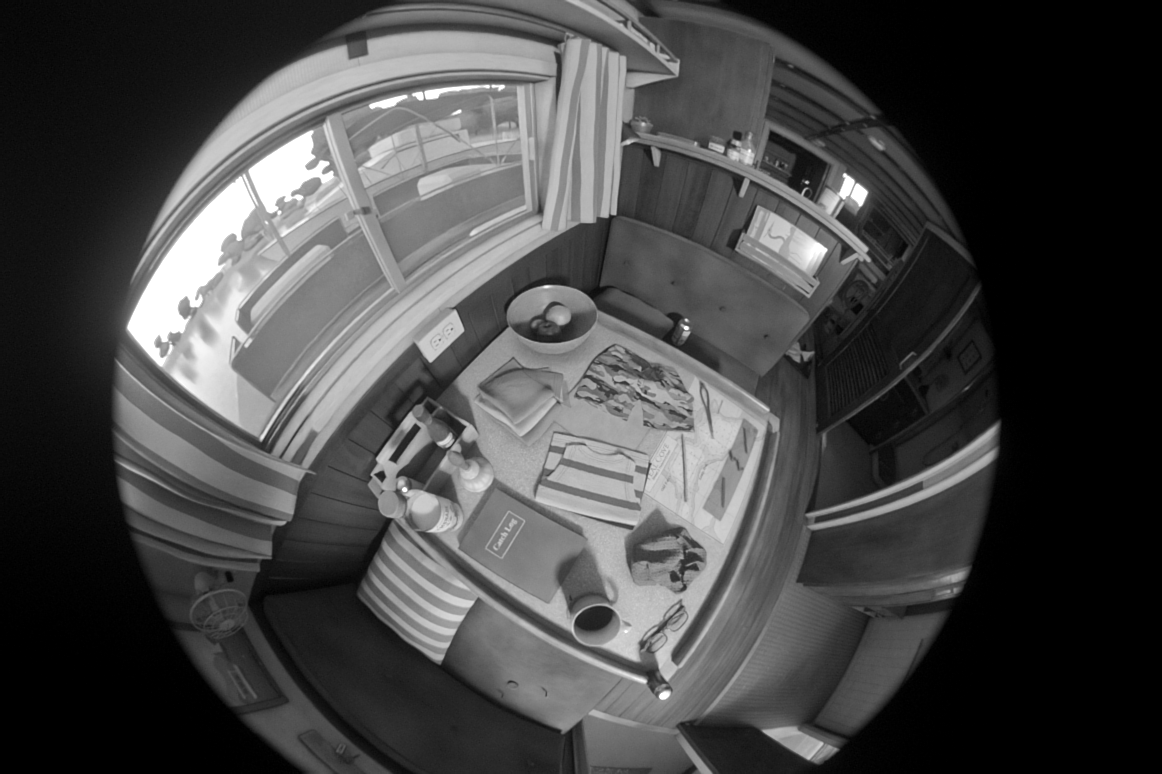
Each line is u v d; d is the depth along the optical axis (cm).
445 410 55.6
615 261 102.9
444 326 51.9
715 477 53.3
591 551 47.4
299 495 34.9
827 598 73.5
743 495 50.6
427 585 53.9
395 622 47.2
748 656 70.1
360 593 51.4
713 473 53.8
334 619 37.2
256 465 19.5
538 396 60.0
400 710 22.4
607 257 103.7
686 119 41.4
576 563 46.3
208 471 10.0
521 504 50.4
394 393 52.3
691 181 60.5
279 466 24.0
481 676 48.7
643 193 76.2
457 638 56.0
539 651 54.1
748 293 75.5
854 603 49.6
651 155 59.5
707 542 46.5
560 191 46.6
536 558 45.3
